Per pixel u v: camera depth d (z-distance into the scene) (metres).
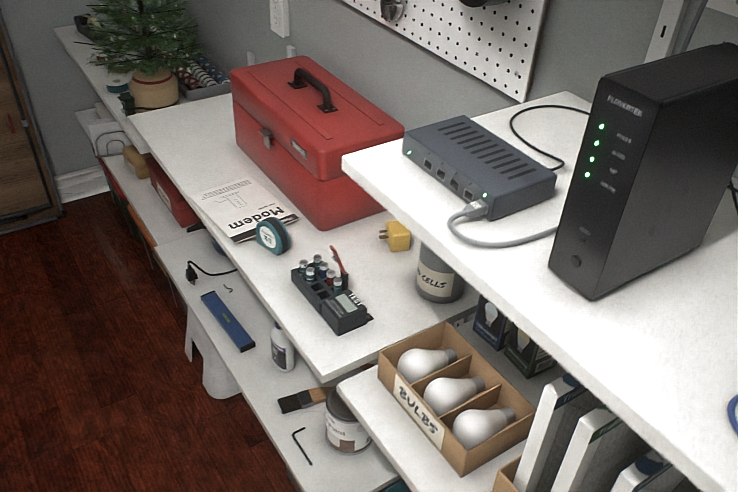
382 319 1.136
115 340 2.204
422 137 0.761
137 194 2.185
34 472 1.810
